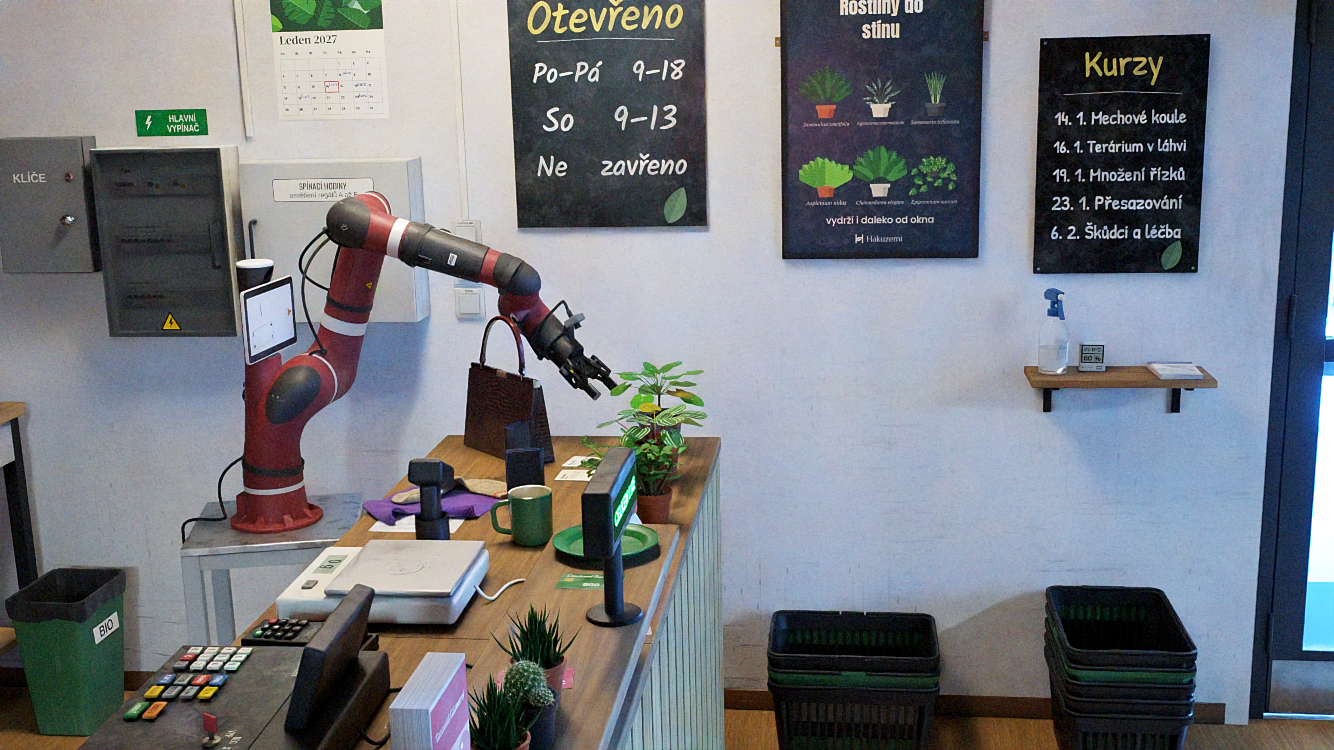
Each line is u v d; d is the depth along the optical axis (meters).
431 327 3.899
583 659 1.669
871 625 3.864
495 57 3.719
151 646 4.218
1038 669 3.900
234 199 3.831
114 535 4.153
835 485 3.857
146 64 3.837
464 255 3.177
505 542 2.657
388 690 2.040
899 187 3.648
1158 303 3.649
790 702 3.645
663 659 2.337
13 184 3.861
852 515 3.869
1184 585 3.800
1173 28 3.502
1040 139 3.584
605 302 3.825
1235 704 3.854
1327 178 3.572
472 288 3.853
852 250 3.697
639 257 3.787
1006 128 3.601
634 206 3.746
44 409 4.094
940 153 3.617
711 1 3.622
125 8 3.810
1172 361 3.676
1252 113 3.522
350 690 1.903
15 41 3.867
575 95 3.702
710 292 3.784
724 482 3.893
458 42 3.712
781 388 3.817
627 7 3.638
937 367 3.754
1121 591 3.782
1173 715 3.414
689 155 3.700
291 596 2.279
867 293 3.734
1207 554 3.774
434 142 3.787
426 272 3.845
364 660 1.996
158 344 4.007
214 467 4.068
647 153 3.712
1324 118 3.542
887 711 3.620
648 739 2.163
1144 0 3.496
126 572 4.175
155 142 3.881
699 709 2.907
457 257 3.176
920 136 3.614
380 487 4.019
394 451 3.991
